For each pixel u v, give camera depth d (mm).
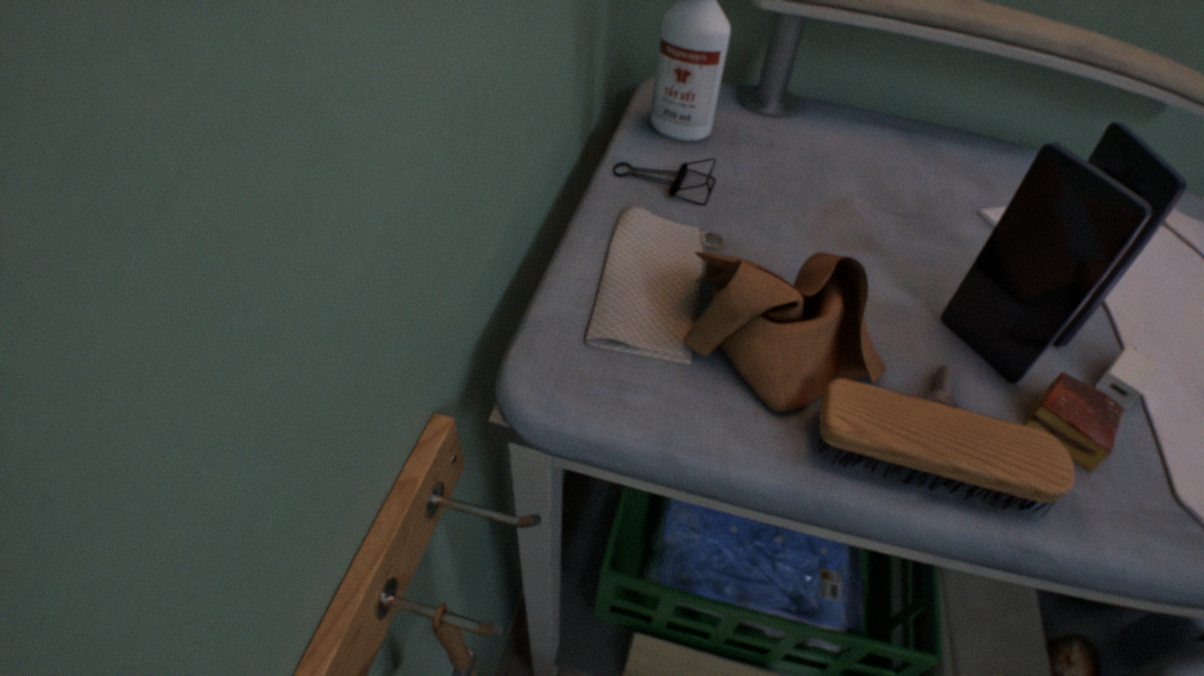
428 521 439
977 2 579
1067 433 383
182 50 173
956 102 702
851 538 430
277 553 289
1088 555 345
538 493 505
